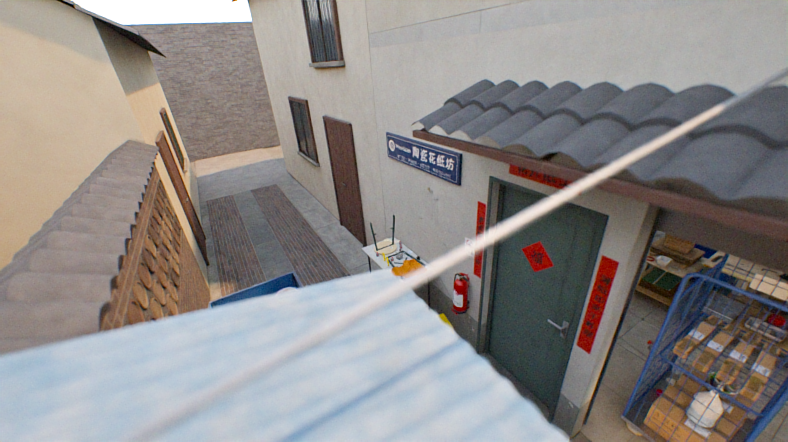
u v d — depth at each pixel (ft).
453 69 8.430
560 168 4.527
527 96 6.216
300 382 2.529
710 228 5.341
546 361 9.070
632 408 8.827
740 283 12.132
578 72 5.776
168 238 11.033
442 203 10.661
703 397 7.442
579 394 7.965
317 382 2.555
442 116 7.063
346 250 18.391
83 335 3.613
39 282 4.001
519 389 10.190
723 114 3.875
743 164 3.299
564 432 8.827
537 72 6.447
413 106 10.469
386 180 13.771
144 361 2.583
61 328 3.570
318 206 24.289
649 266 14.262
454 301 10.778
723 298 12.026
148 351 2.717
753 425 8.112
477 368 2.829
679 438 7.775
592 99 5.161
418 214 12.253
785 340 10.301
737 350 7.142
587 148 4.327
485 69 7.536
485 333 11.155
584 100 5.183
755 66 3.971
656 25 4.664
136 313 6.198
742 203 4.857
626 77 5.169
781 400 5.753
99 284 4.328
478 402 2.511
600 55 5.396
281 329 3.076
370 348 2.991
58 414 2.138
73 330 3.614
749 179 3.160
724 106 2.947
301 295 3.618
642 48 4.882
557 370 8.805
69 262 4.565
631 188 3.814
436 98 9.361
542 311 8.632
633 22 4.884
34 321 3.488
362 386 2.542
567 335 8.149
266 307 3.399
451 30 8.093
